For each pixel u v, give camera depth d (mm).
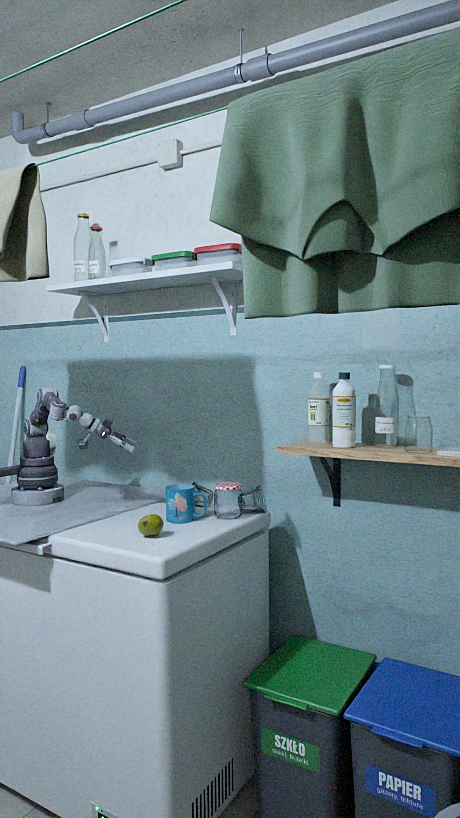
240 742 1682
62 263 2384
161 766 1387
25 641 1627
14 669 1661
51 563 1548
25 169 1316
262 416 1929
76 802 1554
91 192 2275
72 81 2049
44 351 2474
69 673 1537
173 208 2070
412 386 1662
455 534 1624
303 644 1791
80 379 2369
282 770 1545
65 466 2448
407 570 1702
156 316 2140
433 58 818
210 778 1546
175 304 2092
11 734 1687
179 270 1828
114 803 1477
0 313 2613
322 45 1593
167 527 1614
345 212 893
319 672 1623
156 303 2137
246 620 1694
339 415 1621
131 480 2255
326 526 1831
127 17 1684
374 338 1712
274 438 1910
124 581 1411
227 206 971
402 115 850
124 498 1955
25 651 1629
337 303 967
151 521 1488
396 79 849
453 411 1607
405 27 1480
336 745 1470
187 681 1440
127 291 2186
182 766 1432
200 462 2075
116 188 2206
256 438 1946
